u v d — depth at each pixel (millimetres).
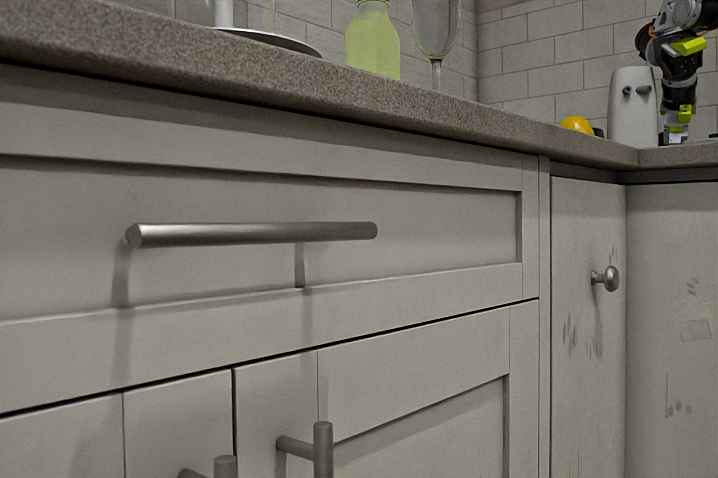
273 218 404
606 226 854
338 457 453
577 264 775
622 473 921
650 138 1127
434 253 546
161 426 334
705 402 855
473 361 583
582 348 791
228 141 366
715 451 848
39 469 285
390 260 498
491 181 606
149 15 299
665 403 890
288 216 414
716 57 1347
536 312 686
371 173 467
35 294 291
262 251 397
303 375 415
